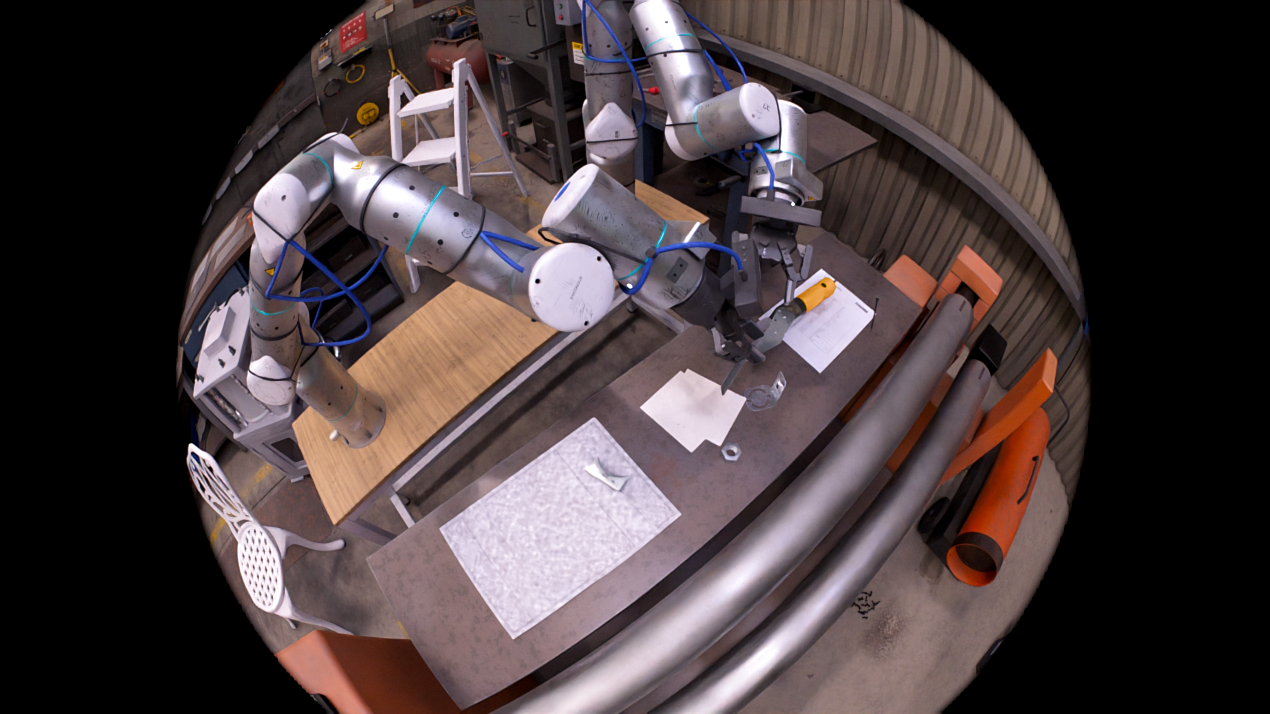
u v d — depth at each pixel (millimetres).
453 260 509
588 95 829
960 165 1219
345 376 827
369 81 3280
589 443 747
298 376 706
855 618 1290
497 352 1054
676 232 531
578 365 1897
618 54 724
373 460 908
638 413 779
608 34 679
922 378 677
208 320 1037
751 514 1333
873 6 1048
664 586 1227
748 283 531
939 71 1068
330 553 1440
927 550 1388
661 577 631
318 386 738
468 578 629
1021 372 1586
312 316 1939
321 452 916
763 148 652
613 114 846
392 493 1453
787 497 604
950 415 752
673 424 765
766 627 599
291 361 604
